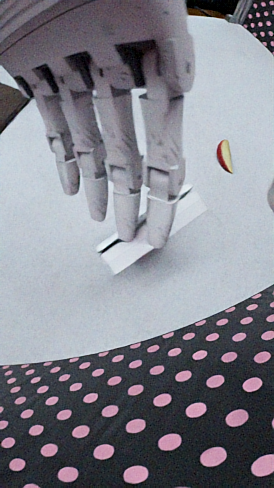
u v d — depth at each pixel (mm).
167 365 198
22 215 291
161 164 67
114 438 103
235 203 288
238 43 304
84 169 96
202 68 299
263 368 126
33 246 289
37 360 282
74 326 284
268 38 268
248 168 290
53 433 112
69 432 114
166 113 51
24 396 178
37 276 287
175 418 113
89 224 289
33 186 293
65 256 288
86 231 289
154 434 100
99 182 98
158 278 285
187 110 295
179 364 191
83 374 223
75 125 74
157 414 124
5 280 287
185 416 112
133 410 136
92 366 241
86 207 290
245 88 297
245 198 288
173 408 126
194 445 78
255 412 85
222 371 151
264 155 290
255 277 283
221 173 290
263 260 284
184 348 222
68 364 260
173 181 71
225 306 282
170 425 106
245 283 283
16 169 294
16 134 297
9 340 283
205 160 291
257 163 290
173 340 252
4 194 293
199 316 282
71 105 65
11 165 295
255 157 290
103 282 286
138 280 285
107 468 70
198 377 157
